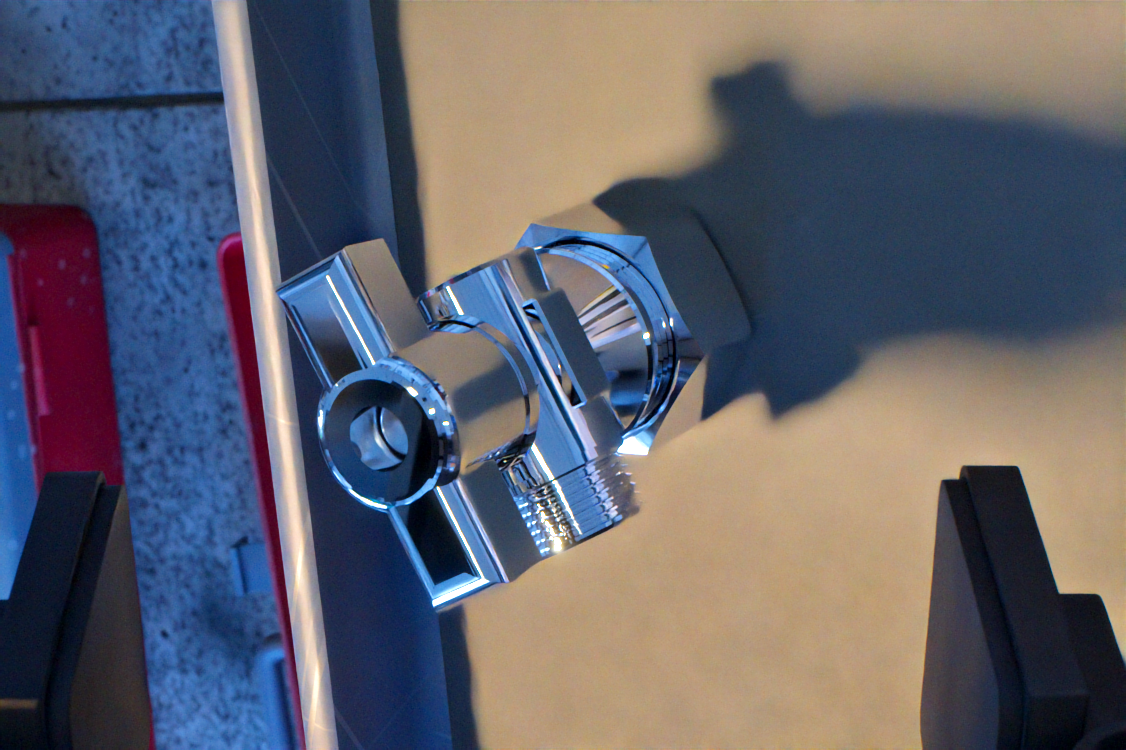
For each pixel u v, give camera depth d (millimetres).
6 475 1423
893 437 291
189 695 1541
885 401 290
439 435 258
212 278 1421
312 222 312
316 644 324
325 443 266
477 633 336
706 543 311
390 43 311
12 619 223
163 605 1528
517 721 337
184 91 1386
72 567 229
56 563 229
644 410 286
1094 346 273
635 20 291
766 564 307
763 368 298
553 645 330
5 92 1457
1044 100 266
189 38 1370
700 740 322
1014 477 232
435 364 260
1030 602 215
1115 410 274
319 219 313
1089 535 281
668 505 312
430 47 308
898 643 300
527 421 269
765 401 299
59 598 225
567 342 273
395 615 336
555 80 300
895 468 293
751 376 299
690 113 291
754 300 295
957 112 272
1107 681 219
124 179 1431
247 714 1520
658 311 285
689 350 286
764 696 314
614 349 280
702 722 321
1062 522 283
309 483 317
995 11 265
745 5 282
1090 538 281
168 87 1390
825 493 299
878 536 297
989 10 265
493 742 341
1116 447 275
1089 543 281
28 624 222
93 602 227
